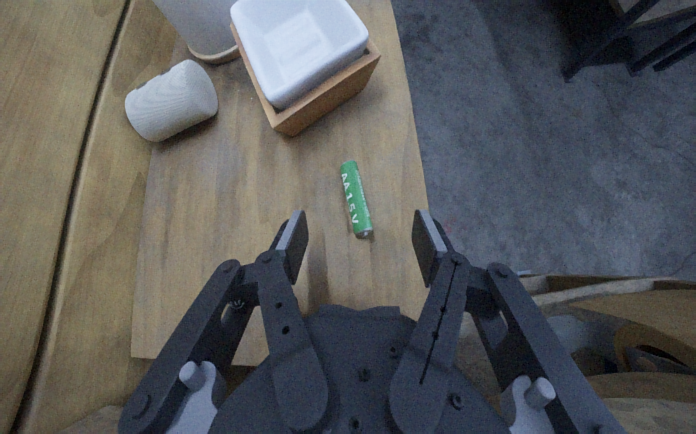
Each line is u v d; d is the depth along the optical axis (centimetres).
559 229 82.9
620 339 22.2
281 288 6.9
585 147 87.4
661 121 84.1
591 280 49.8
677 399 11.9
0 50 10.5
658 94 86.8
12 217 10.3
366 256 14.8
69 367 12.0
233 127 18.6
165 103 15.4
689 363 17.7
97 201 14.7
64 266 12.3
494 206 89.2
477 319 8.2
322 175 16.4
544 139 91.3
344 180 14.7
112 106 16.0
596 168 84.8
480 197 90.9
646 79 89.1
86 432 10.5
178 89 15.1
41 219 11.3
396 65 17.5
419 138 100.2
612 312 24.0
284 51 16.6
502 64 102.0
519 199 88.1
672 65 88.7
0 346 9.7
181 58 21.9
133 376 16.1
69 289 12.4
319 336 6.1
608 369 32.9
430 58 108.3
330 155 16.6
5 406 9.8
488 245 86.6
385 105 16.8
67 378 11.8
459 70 104.6
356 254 14.9
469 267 7.8
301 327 5.7
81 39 13.6
